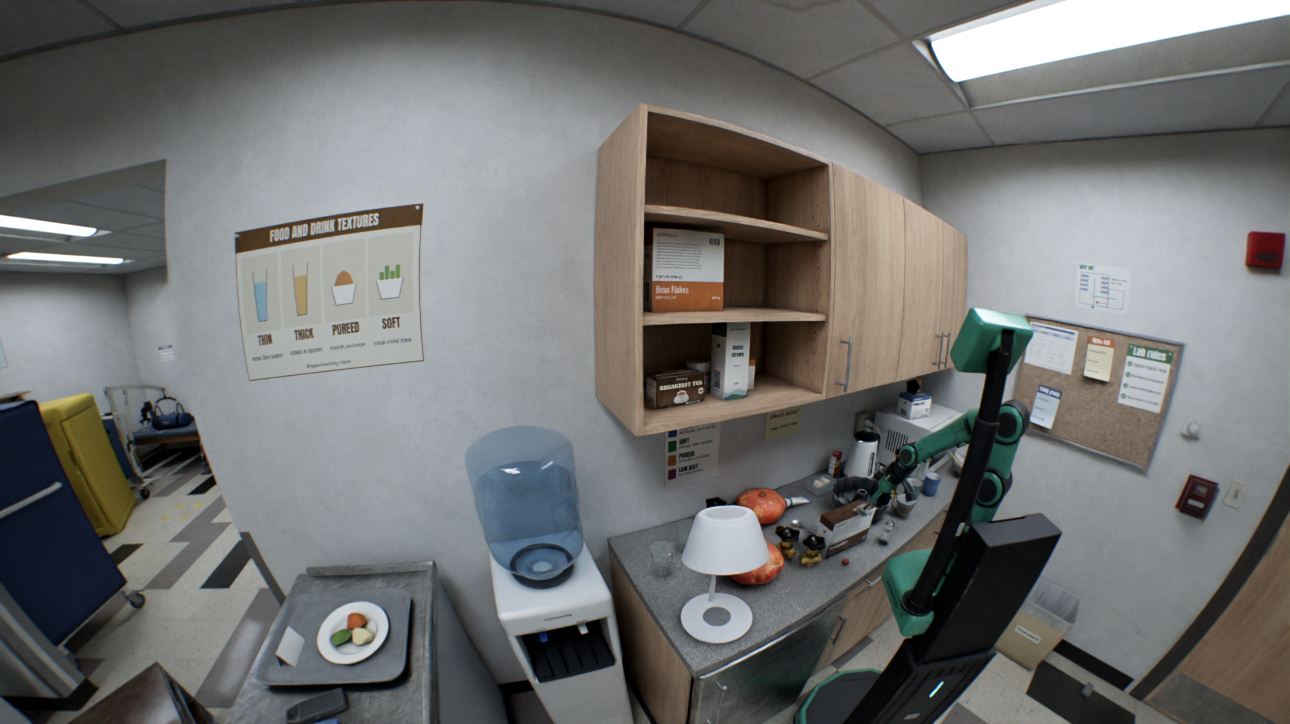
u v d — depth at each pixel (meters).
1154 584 0.559
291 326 0.600
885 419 1.624
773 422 1.429
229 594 0.938
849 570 0.974
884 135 1.458
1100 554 0.834
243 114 0.365
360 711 0.347
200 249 0.394
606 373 0.949
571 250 0.951
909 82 0.950
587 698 0.882
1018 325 0.443
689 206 1.043
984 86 0.827
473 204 0.795
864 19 0.672
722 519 0.729
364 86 0.533
